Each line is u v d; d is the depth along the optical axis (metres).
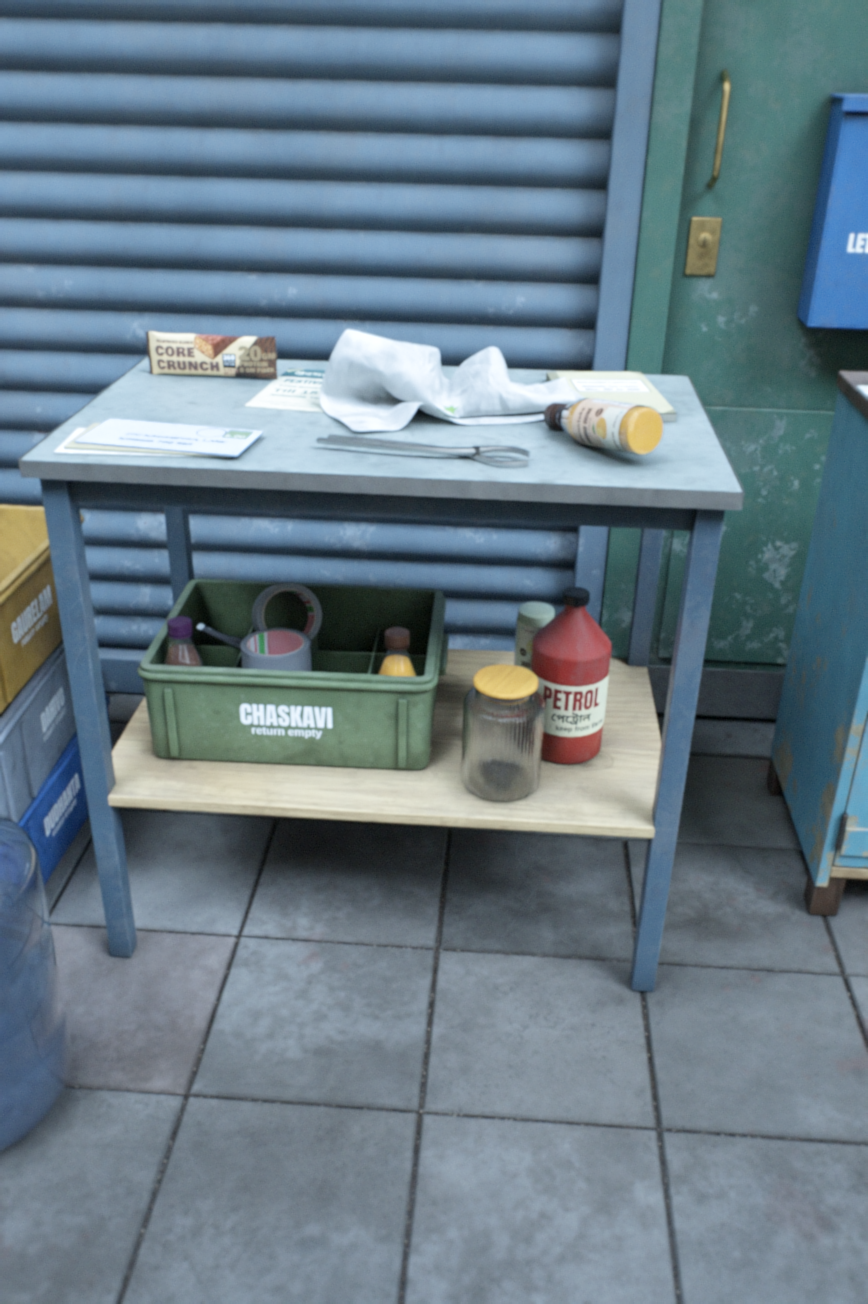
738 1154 1.408
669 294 1.898
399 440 1.406
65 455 1.326
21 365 2.075
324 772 1.606
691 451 1.395
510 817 1.523
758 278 1.913
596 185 1.877
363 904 1.800
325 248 1.941
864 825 1.710
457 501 1.327
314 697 1.559
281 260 1.955
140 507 2.196
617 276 1.893
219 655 1.761
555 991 1.644
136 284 1.993
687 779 2.130
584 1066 1.524
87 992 1.622
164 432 1.383
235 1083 1.484
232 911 1.779
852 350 1.957
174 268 1.988
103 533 2.218
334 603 1.808
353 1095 1.472
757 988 1.658
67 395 2.108
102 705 1.500
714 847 1.951
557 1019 1.597
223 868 1.871
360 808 1.533
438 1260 1.276
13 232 1.968
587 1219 1.324
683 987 1.657
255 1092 1.472
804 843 1.841
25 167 1.924
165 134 1.884
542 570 2.207
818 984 1.668
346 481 1.295
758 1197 1.356
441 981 1.657
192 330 2.024
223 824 1.975
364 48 1.796
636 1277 1.263
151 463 1.309
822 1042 1.570
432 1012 1.609
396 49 1.793
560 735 1.612
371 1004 1.613
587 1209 1.336
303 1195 1.344
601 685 1.593
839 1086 1.503
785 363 1.975
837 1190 1.367
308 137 1.872
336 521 2.190
